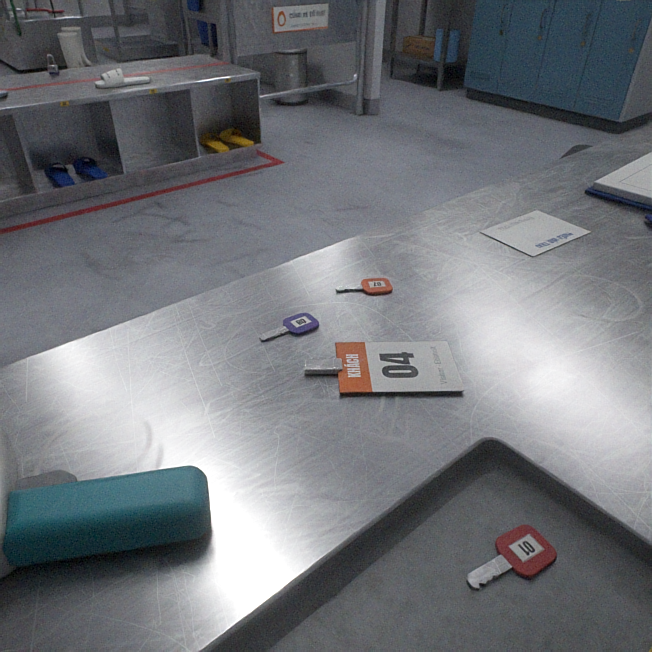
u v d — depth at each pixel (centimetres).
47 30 466.7
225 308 50.9
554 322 49.8
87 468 35.7
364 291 53.5
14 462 34.4
